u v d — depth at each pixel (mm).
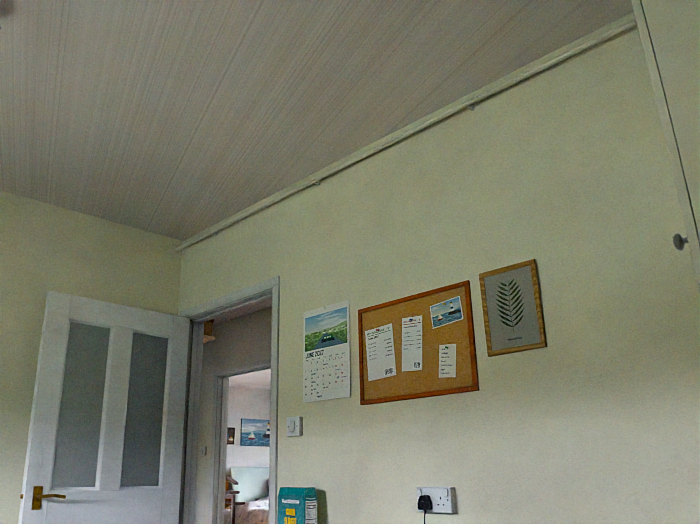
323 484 2483
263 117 2514
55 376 2884
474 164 2288
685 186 1091
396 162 2594
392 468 2248
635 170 1830
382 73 2250
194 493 3336
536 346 1929
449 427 2110
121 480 3018
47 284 3142
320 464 2521
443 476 2082
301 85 2310
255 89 2326
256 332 5448
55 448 2814
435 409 2170
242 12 1926
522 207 2095
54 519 2718
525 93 2189
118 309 3219
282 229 3082
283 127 2592
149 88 2298
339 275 2696
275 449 2728
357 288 2596
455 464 2059
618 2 1903
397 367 2330
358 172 2757
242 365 5468
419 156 2504
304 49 2109
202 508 5459
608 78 1961
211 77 2246
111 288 3400
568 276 1916
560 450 1808
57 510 2738
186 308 3608
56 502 2744
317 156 2839
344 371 2531
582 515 1716
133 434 3128
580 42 2067
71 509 2786
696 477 1528
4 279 2989
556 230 1982
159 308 3591
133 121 2512
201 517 5440
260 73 2232
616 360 1748
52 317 2942
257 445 10268
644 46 1206
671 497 1559
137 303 3495
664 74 1162
